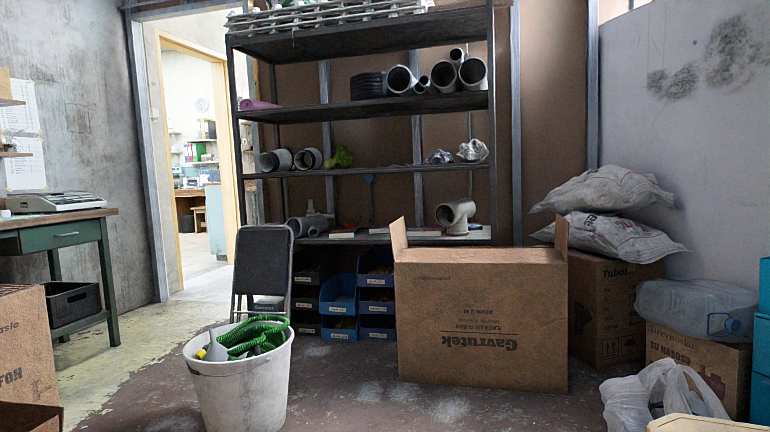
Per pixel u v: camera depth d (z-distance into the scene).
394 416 1.650
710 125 1.821
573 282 2.048
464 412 1.656
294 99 2.911
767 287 1.425
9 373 1.393
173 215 3.544
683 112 1.933
